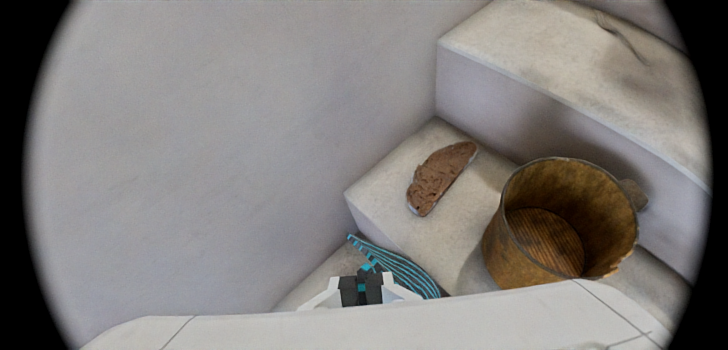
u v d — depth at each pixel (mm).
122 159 264
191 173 327
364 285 156
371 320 103
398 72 473
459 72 504
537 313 95
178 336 99
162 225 336
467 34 476
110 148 250
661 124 326
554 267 410
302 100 376
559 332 84
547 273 303
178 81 262
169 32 234
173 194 325
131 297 358
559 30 451
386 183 554
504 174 525
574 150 422
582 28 447
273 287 594
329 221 595
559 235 434
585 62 403
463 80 509
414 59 482
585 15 466
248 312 584
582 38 433
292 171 439
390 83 476
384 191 545
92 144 237
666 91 352
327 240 635
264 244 493
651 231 390
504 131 513
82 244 275
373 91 459
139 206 302
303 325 103
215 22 255
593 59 404
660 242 386
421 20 438
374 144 545
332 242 656
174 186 320
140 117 256
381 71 445
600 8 475
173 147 295
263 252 504
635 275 395
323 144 451
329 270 662
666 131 319
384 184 553
